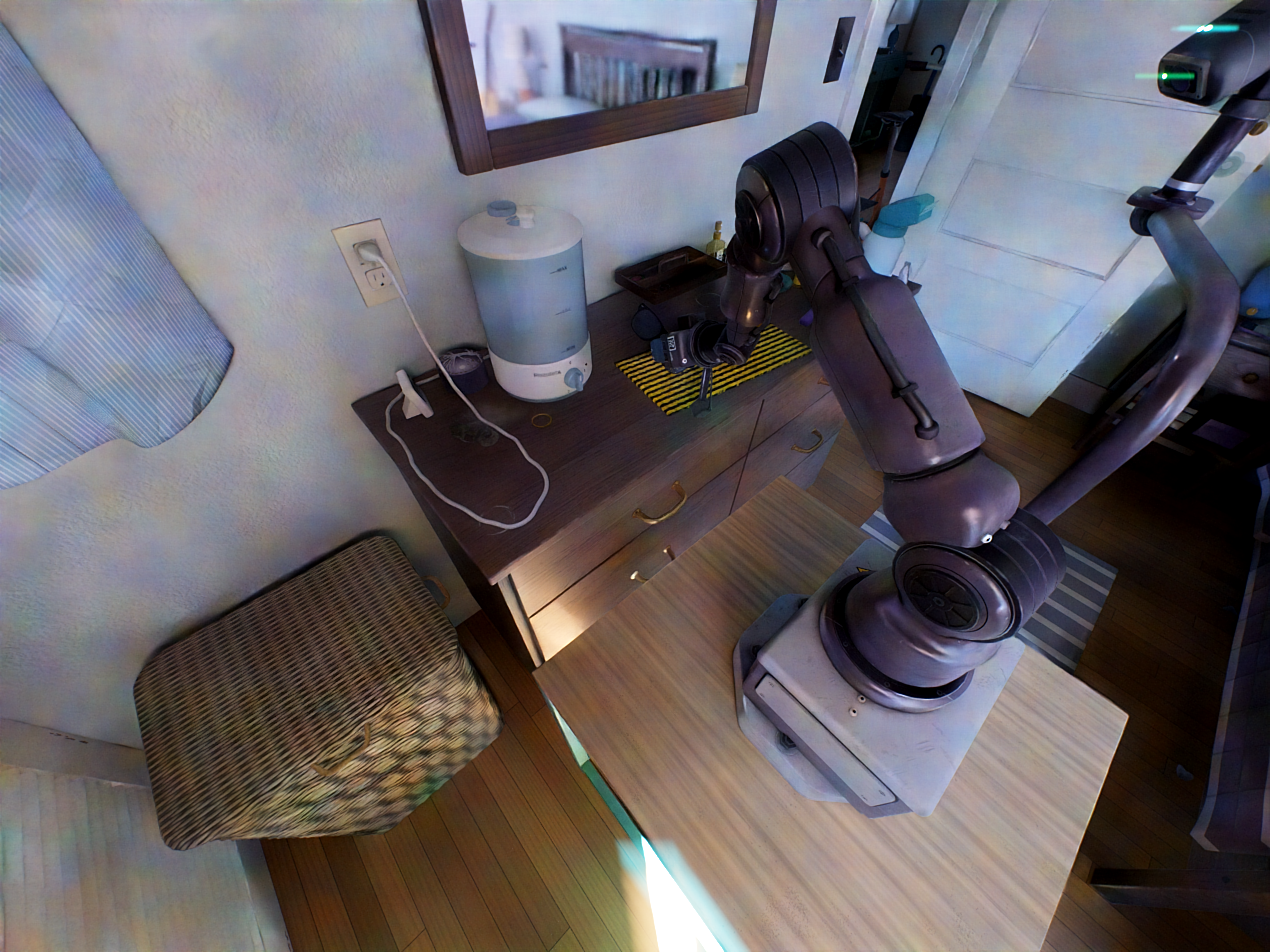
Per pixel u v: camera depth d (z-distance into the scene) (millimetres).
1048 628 1405
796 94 1079
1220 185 1370
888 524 1654
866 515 1687
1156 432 363
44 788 692
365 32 538
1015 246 1784
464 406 763
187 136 492
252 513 776
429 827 1063
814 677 409
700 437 730
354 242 647
